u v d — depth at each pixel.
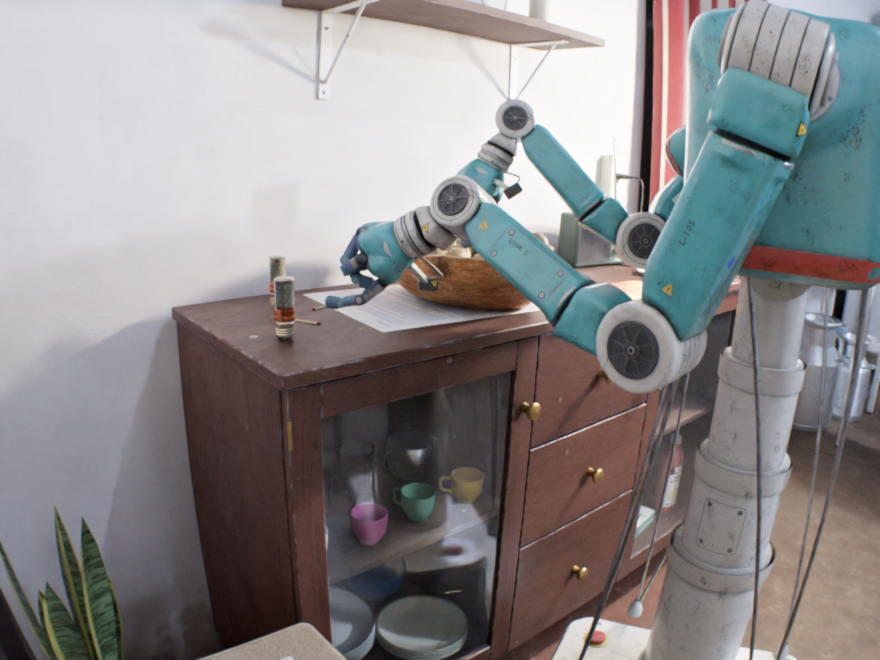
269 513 0.907
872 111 0.538
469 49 1.418
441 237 0.816
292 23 1.133
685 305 0.596
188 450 1.165
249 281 1.211
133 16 0.938
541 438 1.163
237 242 1.176
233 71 1.086
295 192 1.230
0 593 0.539
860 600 1.475
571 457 1.241
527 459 1.151
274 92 1.149
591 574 1.420
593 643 1.097
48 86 0.878
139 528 1.157
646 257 1.032
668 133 1.884
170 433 1.167
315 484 0.861
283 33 1.127
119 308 1.054
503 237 0.752
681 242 0.587
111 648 0.908
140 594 1.180
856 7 3.298
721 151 0.537
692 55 0.626
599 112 1.763
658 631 0.949
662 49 1.770
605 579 1.474
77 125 0.930
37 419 0.988
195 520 1.237
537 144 1.051
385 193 1.366
